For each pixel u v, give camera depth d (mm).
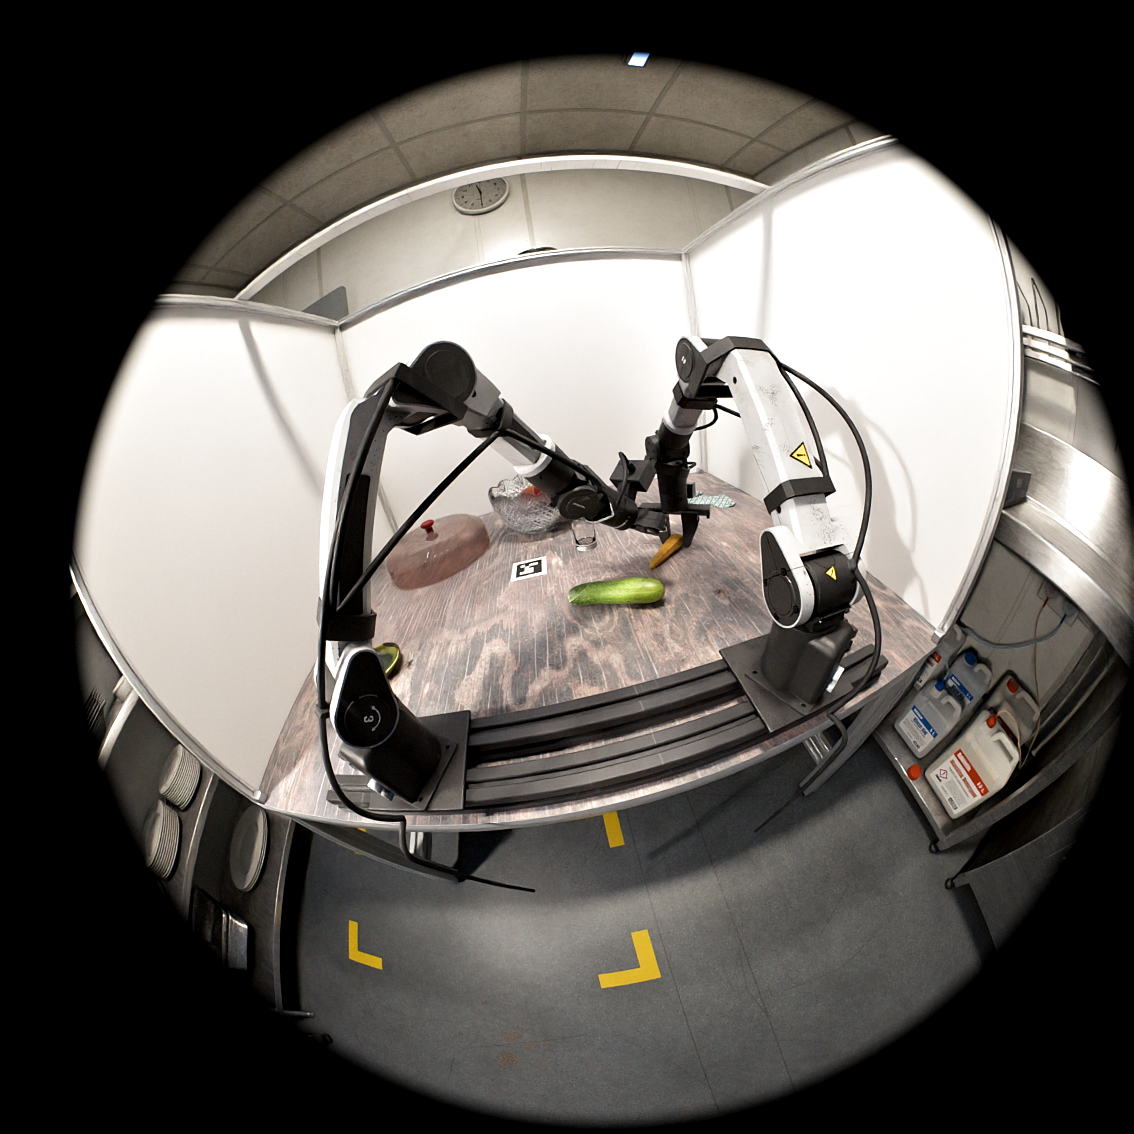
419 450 906
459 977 377
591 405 958
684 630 479
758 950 405
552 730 323
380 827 290
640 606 542
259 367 303
